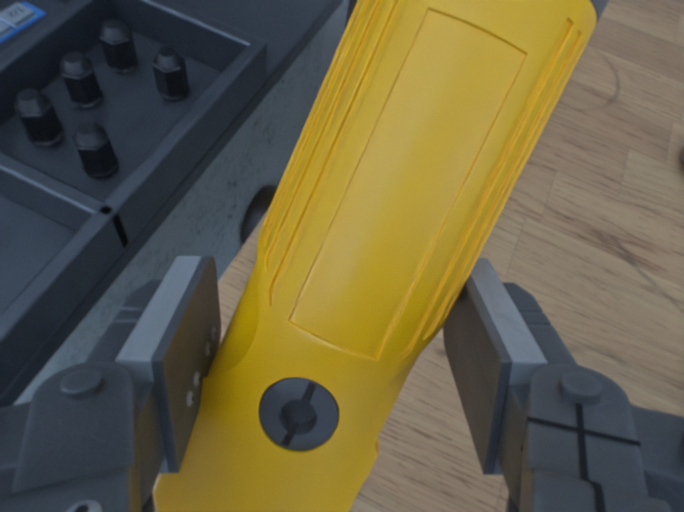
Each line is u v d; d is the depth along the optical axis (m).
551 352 0.088
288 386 0.092
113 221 0.339
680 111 0.386
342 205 0.088
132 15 0.462
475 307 0.093
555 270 0.303
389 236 0.087
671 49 0.423
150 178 0.357
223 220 0.549
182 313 0.090
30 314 0.302
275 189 0.627
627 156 0.356
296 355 0.091
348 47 0.094
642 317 0.294
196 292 0.098
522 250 0.308
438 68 0.083
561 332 0.283
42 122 0.382
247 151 0.527
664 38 0.430
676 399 0.272
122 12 0.465
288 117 0.596
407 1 0.084
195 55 0.466
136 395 0.078
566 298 0.295
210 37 0.442
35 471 0.060
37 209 0.370
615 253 0.314
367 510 0.229
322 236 0.089
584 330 0.286
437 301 0.094
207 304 0.107
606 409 0.069
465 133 0.085
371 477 0.236
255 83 0.447
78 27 0.437
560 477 0.054
